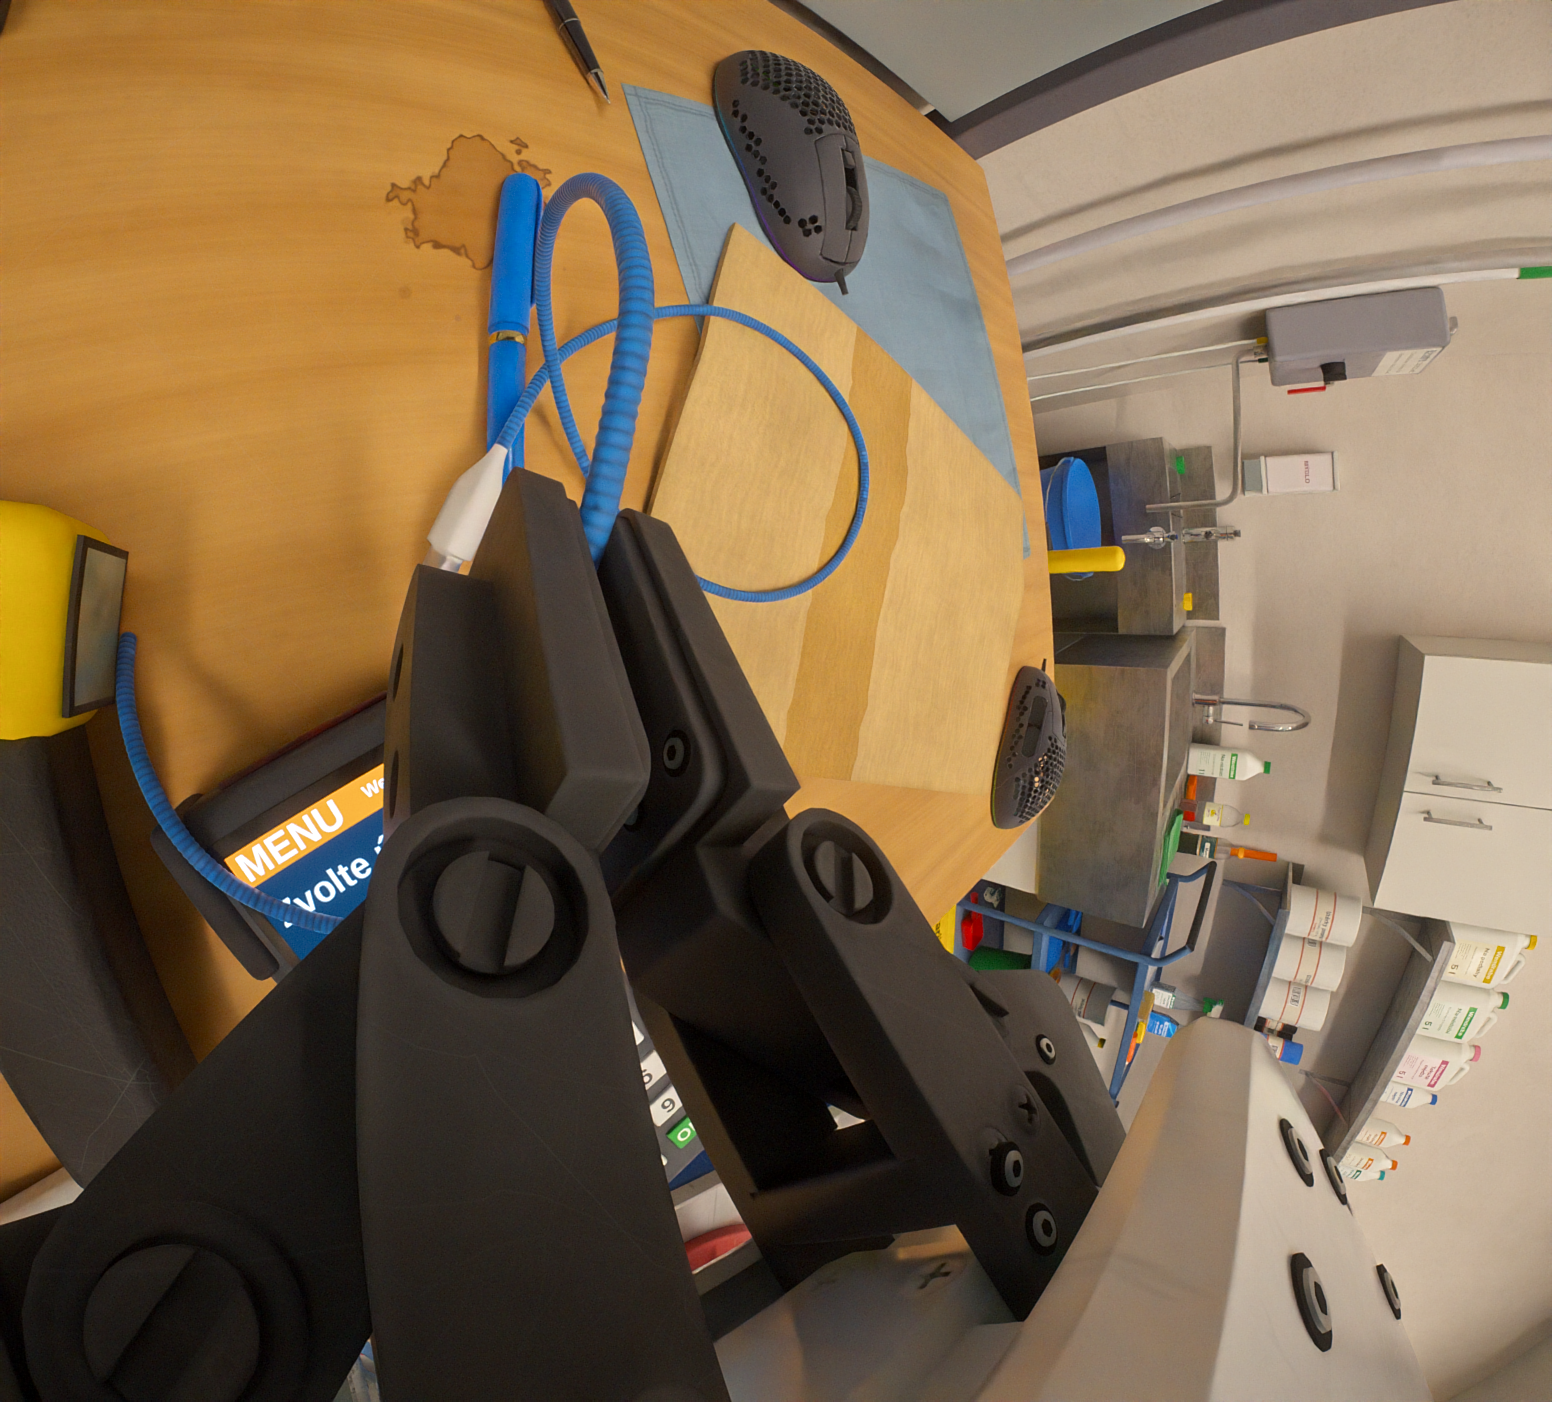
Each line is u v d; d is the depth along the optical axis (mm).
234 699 100
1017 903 2127
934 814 319
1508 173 188
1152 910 1688
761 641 208
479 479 120
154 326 72
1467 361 653
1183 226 483
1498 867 697
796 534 214
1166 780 1293
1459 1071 832
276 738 108
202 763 95
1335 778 1165
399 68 90
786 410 199
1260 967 1412
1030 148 380
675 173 161
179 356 78
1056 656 1264
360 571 119
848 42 260
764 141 166
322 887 95
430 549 123
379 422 116
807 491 214
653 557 52
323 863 95
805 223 191
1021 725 384
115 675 76
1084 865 1257
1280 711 1255
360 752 101
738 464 190
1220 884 1486
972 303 316
